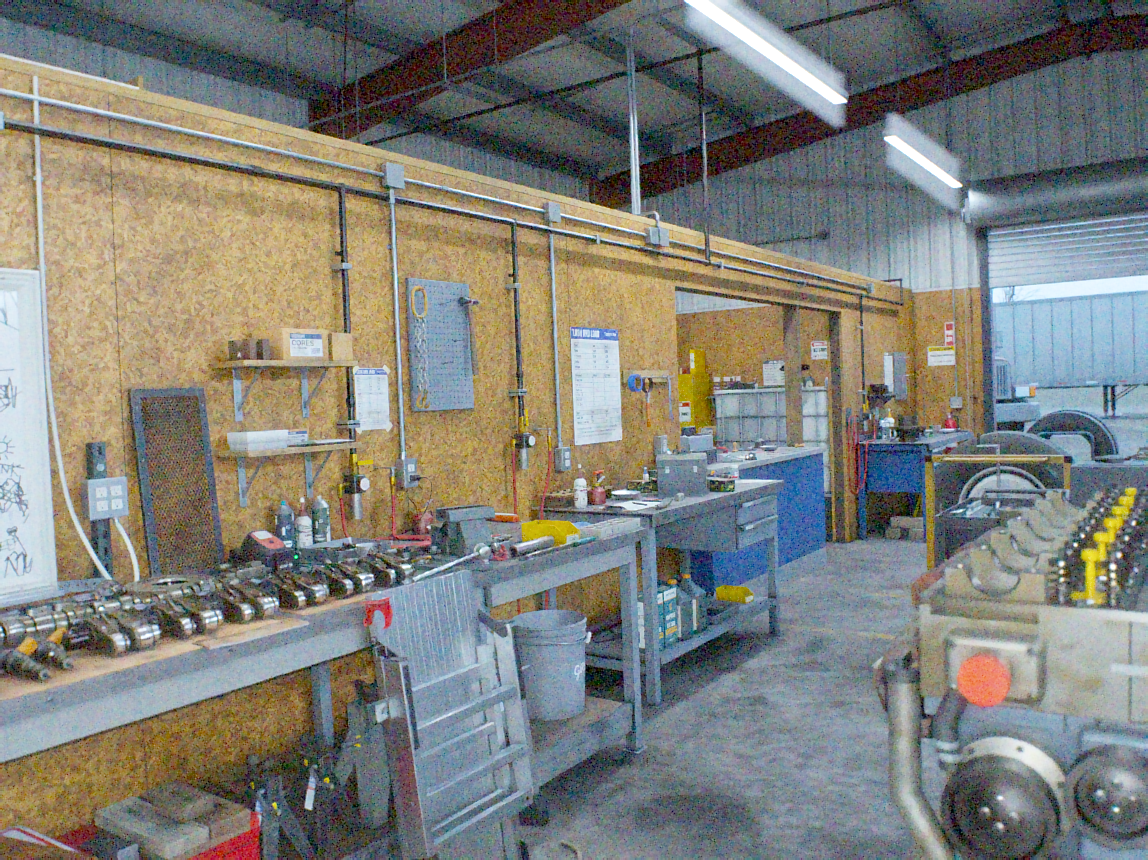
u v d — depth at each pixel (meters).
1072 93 9.232
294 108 8.534
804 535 7.035
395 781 2.454
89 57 6.935
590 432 4.971
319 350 3.261
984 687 1.186
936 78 9.891
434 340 3.978
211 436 3.109
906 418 8.327
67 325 2.711
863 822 2.994
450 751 2.567
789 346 7.509
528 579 3.088
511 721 2.744
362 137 9.220
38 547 2.581
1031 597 1.270
